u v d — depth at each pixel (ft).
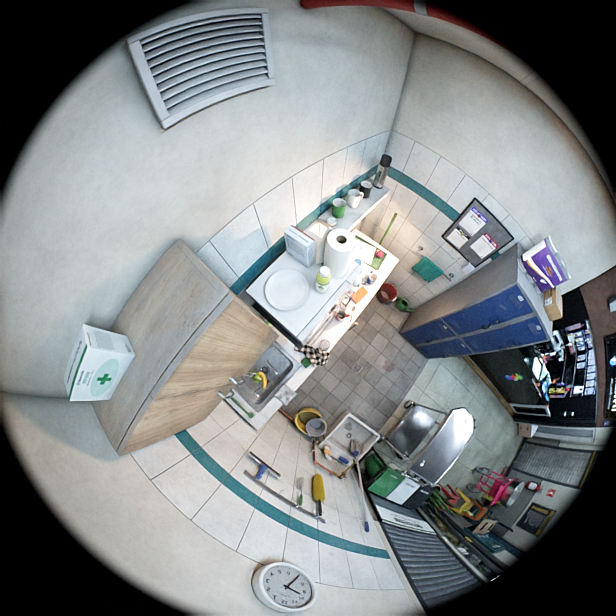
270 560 0.773
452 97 1.113
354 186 3.541
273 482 2.593
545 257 1.368
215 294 1.219
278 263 2.894
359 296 5.023
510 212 2.006
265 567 0.589
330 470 4.521
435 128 1.968
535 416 3.918
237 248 2.214
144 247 1.131
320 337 4.787
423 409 6.637
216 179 1.291
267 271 2.857
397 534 2.049
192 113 0.644
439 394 6.779
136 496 0.639
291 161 1.797
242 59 0.418
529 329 2.133
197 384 1.559
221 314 1.210
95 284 0.836
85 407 0.888
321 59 0.693
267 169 1.648
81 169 0.287
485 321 3.279
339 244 2.149
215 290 1.228
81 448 0.481
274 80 0.719
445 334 5.022
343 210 3.098
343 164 2.592
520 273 2.014
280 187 2.010
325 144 1.928
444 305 4.849
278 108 1.071
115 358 0.890
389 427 6.504
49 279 0.388
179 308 1.194
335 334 4.803
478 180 2.176
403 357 7.345
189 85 0.407
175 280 1.261
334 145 2.059
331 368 7.302
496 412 6.098
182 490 1.202
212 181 1.275
